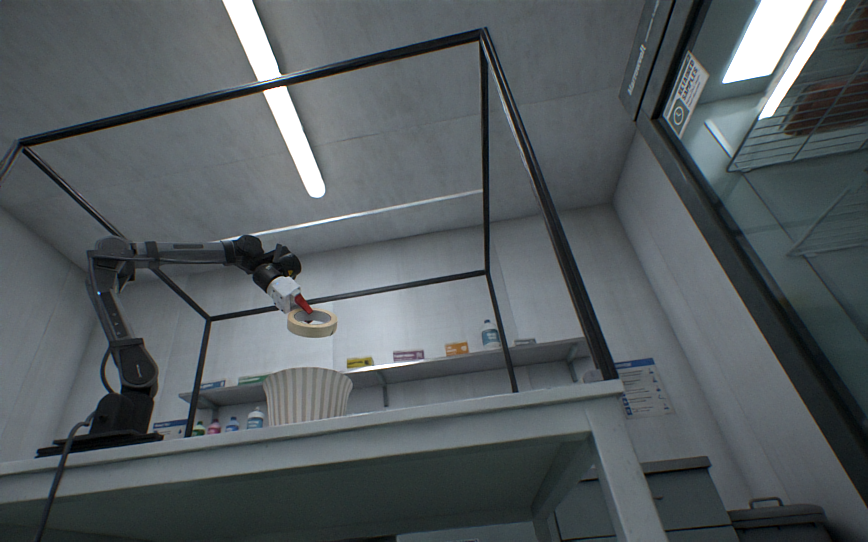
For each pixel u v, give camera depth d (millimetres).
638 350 2491
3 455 2512
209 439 645
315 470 631
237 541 1498
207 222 2969
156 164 2554
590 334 618
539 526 1351
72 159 2487
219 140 2452
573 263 684
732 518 1589
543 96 2368
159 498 909
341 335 2881
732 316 1990
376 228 3135
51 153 2445
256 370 2850
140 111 1202
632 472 527
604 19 2060
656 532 492
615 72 2283
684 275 2322
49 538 1110
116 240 892
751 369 1918
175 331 3136
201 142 2454
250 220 2982
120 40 1988
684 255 2294
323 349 2848
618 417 563
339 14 1963
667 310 2550
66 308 3088
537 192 775
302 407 838
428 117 2424
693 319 2301
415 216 3062
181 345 3061
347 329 2897
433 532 1570
